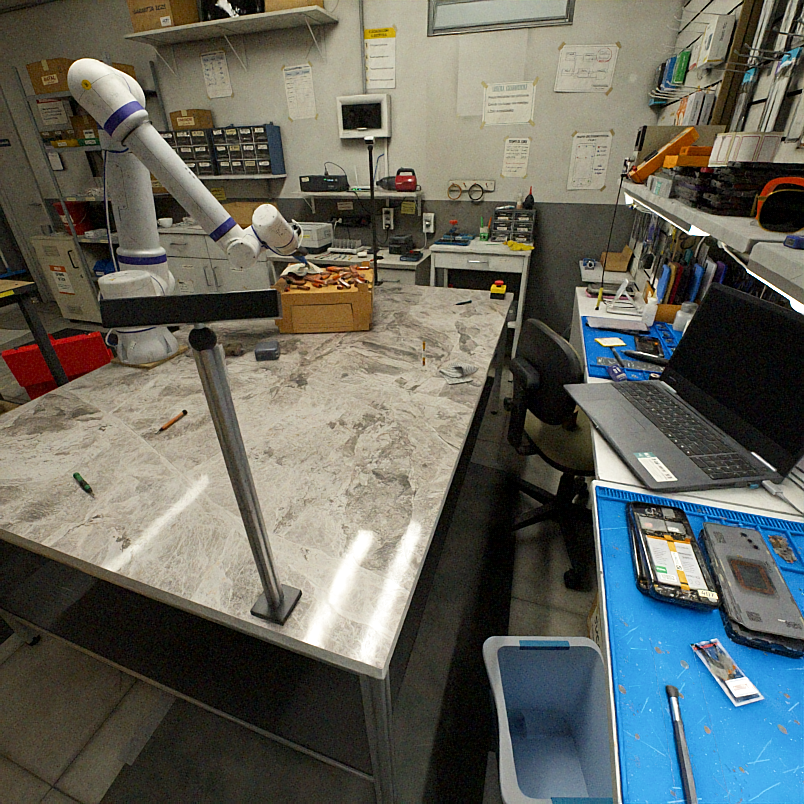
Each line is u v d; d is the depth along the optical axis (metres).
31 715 1.141
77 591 1.230
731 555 0.553
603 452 0.793
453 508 1.509
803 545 0.592
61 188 3.718
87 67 1.081
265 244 1.518
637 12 2.044
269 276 2.996
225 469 0.964
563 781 0.996
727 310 0.841
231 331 1.722
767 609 0.487
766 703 0.421
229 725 1.126
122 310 0.399
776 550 0.583
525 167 2.535
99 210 3.706
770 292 1.038
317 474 0.945
